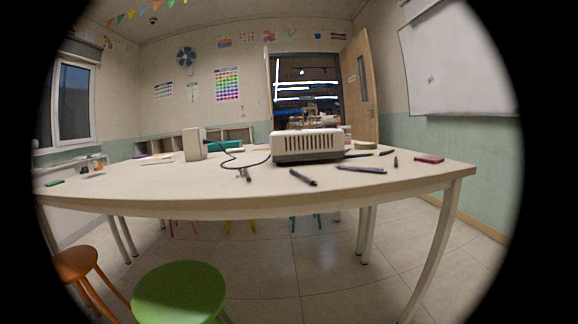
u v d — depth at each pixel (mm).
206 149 835
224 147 1111
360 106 2370
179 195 331
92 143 1762
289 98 13106
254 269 1051
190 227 1609
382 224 1388
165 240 1353
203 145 799
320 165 509
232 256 1190
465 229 955
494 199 748
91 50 1417
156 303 324
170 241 1345
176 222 1624
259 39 2738
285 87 9300
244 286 901
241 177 437
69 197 309
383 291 724
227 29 2682
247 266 1082
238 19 2650
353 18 2617
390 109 2243
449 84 1125
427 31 1175
